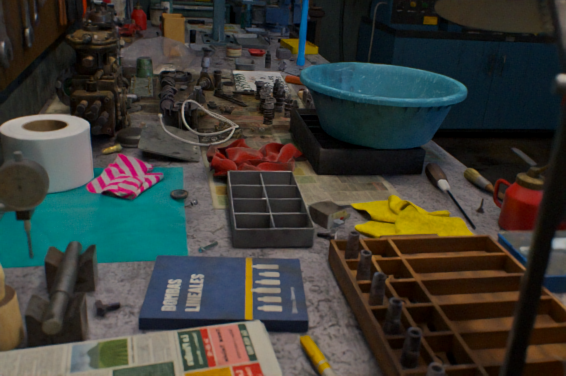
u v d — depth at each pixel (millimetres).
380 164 1215
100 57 1250
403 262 816
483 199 1073
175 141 1285
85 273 742
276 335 698
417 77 1395
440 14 620
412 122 1156
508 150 4381
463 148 4346
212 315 696
